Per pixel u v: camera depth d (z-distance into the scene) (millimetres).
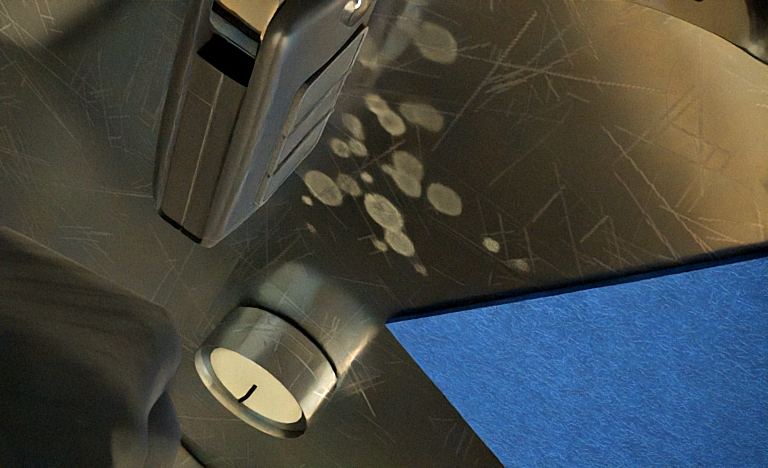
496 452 287
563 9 182
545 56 192
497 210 226
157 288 333
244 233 284
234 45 176
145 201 301
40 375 55
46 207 337
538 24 187
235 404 324
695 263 206
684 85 179
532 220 222
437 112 216
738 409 223
